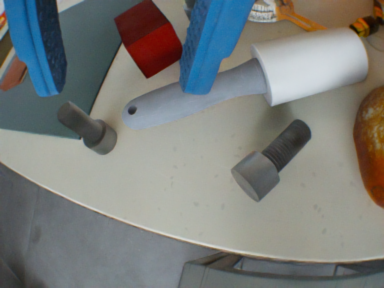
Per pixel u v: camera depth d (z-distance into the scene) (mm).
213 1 54
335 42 136
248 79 166
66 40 361
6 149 310
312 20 211
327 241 133
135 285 915
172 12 287
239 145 186
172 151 203
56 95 294
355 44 130
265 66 149
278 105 188
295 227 147
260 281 214
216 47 68
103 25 330
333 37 137
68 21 405
